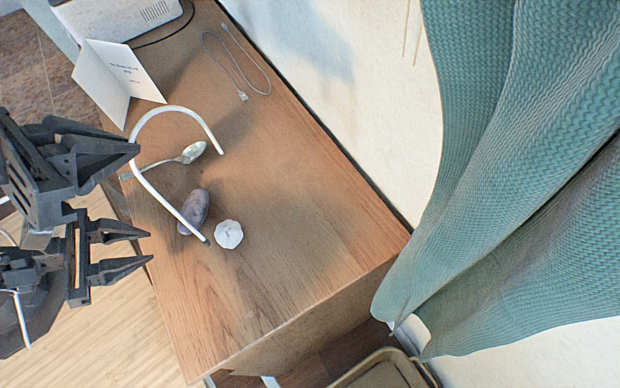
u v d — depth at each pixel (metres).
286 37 0.670
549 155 0.162
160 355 0.589
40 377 0.600
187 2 1.053
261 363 0.749
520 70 0.183
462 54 0.216
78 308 0.655
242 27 0.955
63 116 2.105
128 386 0.571
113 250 0.709
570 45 0.152
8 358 0.626
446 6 0.186
